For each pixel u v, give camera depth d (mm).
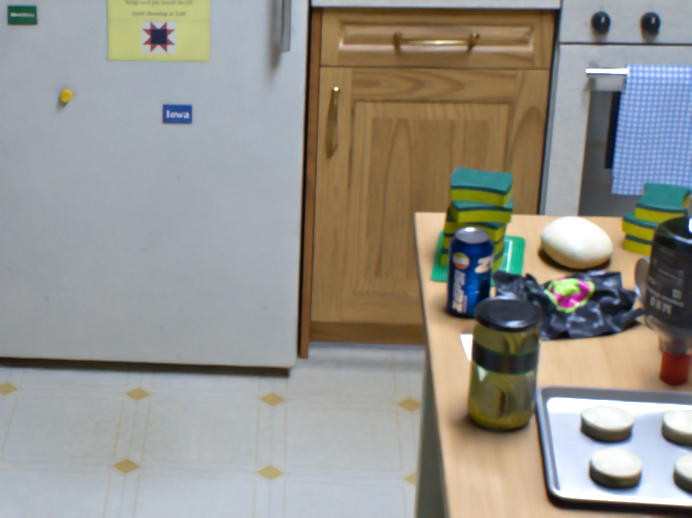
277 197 4100
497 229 2797
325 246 4266
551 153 4053
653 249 2454
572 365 2579
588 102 3991
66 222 4201
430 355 2625
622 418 2408
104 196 4160
